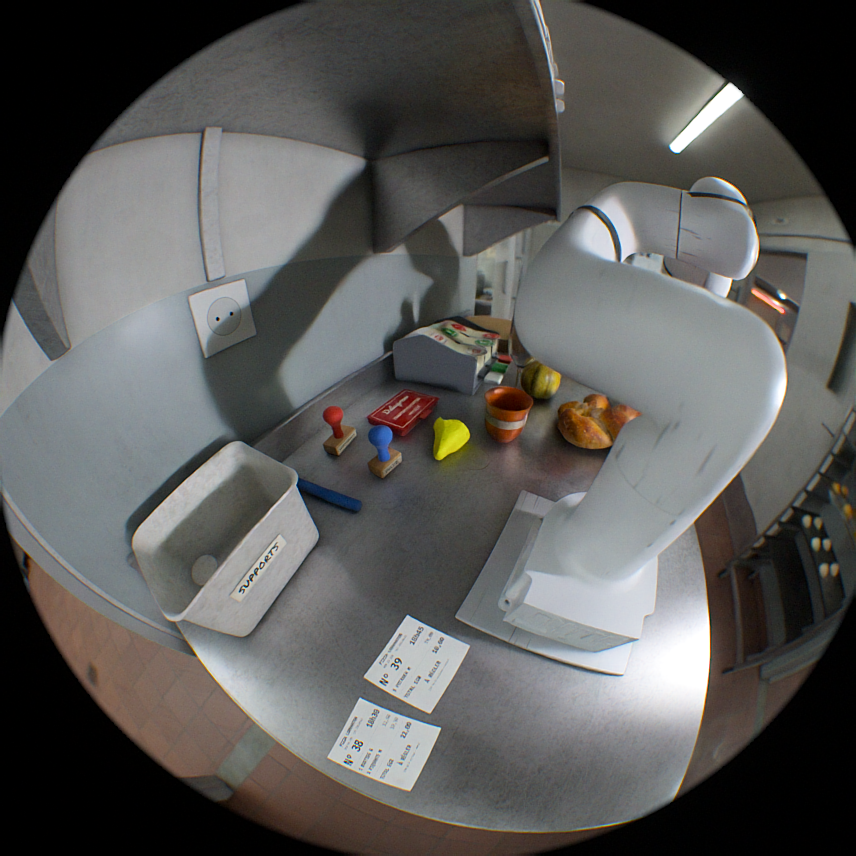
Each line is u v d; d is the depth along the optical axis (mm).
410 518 306
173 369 191
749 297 1043
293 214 262
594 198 135
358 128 195
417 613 209
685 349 72
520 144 238
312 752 71
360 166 315
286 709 103
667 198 111
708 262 121
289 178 220
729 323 57
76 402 74
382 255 483
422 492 341
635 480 114
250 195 188
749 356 52
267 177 191
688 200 97
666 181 1133
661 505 100
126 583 114
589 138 997
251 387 310
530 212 676
